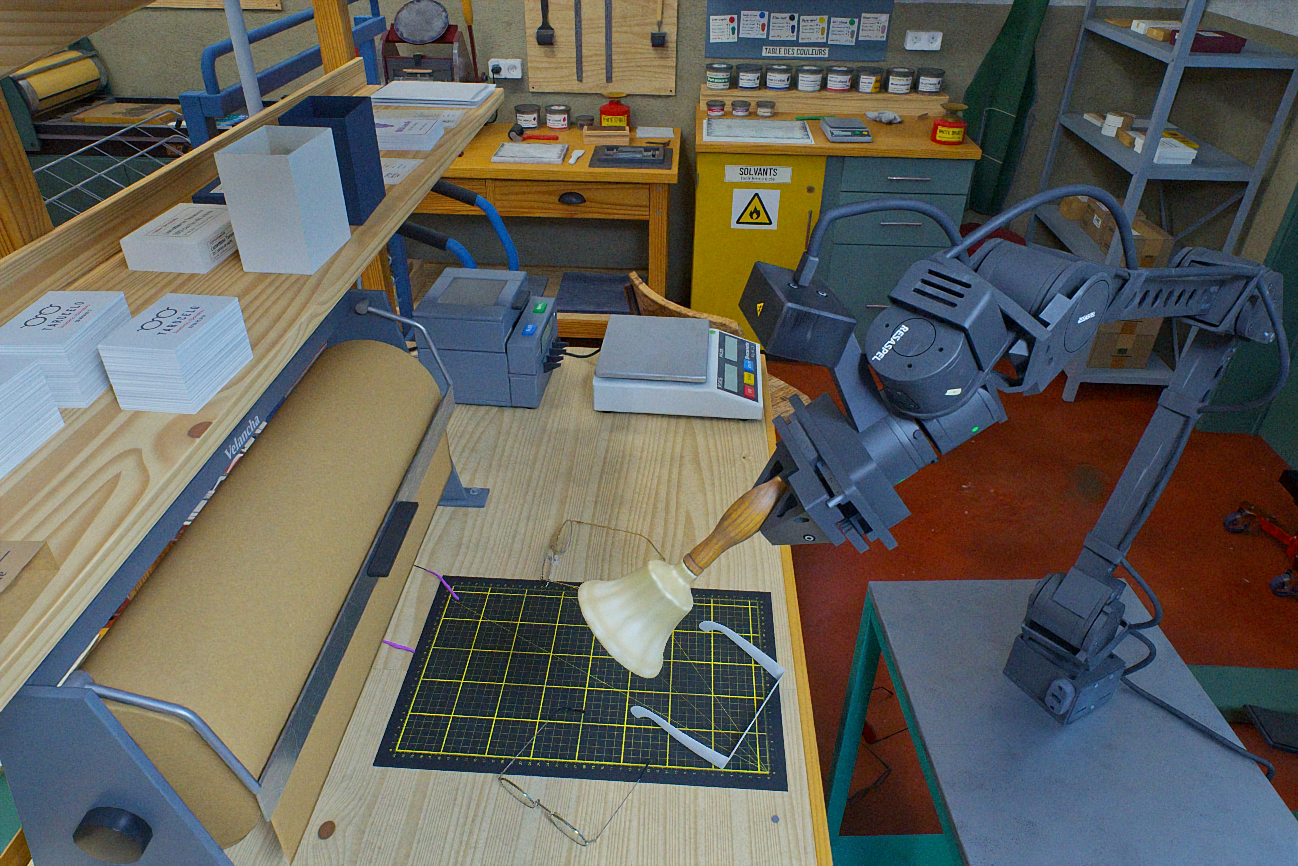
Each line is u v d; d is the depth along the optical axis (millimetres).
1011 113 3435
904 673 1122
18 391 552
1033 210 3711
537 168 3117
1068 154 3609
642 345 1578
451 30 3281
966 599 1237
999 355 519
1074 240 3354
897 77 3367
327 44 1424
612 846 868
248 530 821
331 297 792
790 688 1038
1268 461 3023
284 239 794
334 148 841
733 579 1195
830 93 3410
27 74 3188
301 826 779
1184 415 910
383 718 995
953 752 1023
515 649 1081
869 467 529
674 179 3101
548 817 894
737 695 1025
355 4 3439
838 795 1503
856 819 1870
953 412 521
